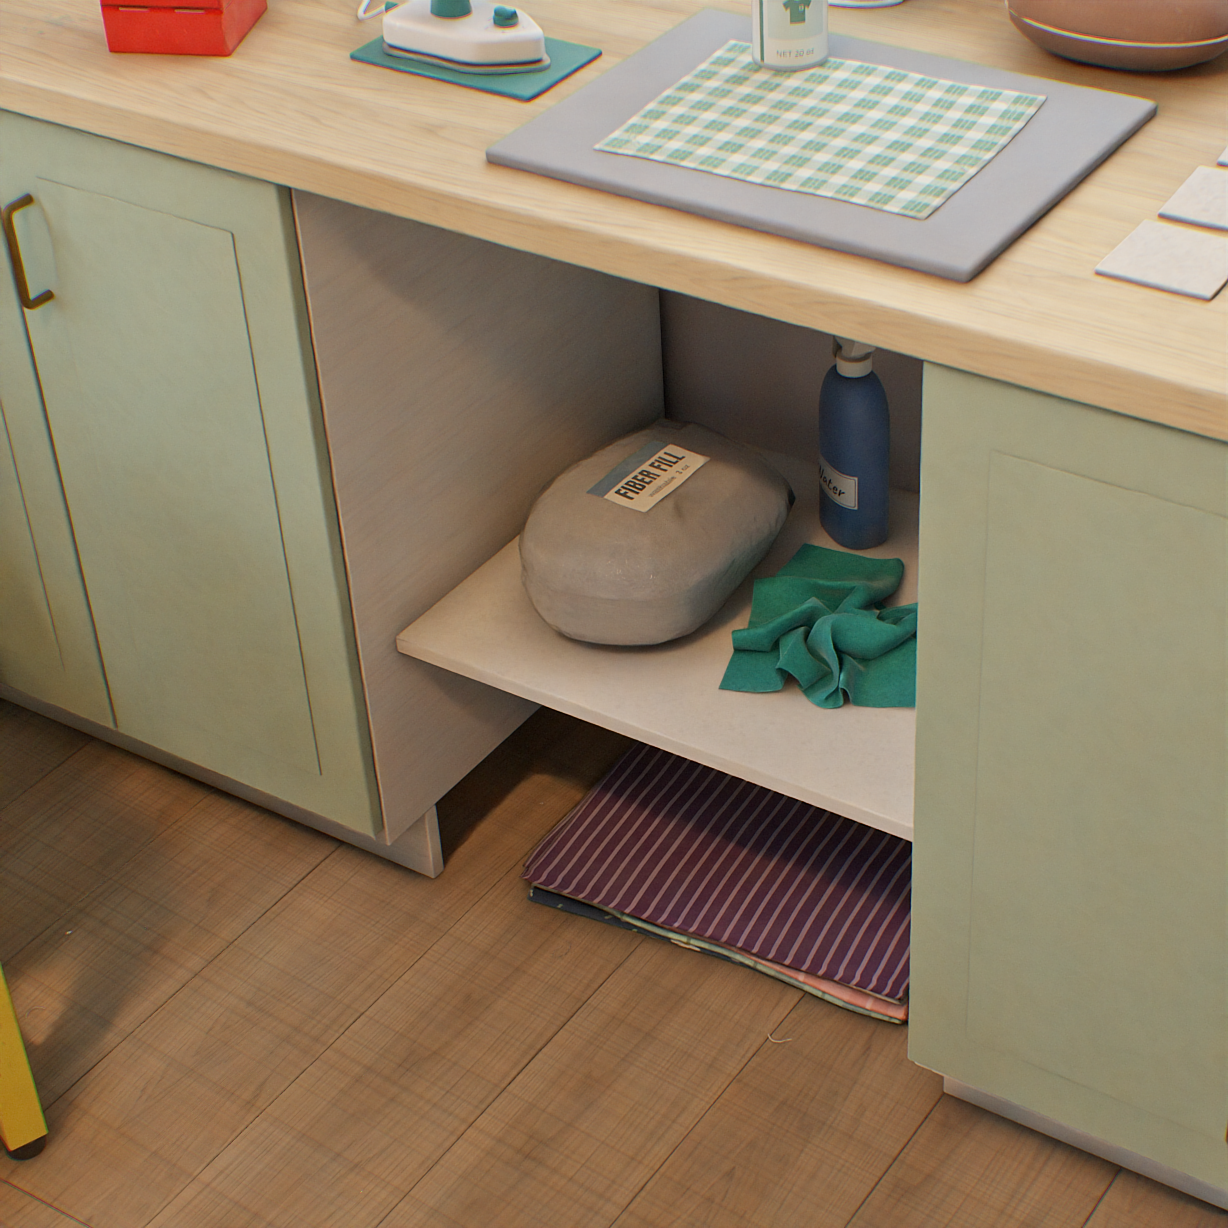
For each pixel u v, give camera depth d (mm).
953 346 1743
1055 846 1966
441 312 2299
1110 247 1816
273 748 2487
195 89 2101
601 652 2364
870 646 2307
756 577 2454
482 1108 2337
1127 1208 2213
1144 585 1778
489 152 1959
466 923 2542
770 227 1846
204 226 2122
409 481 2338
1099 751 1887
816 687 2306
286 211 2070
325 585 2301
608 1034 2408
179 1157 2301
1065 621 1836
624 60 2087
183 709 2537
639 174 1913
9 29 2221
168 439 2309
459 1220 2229
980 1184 2241
